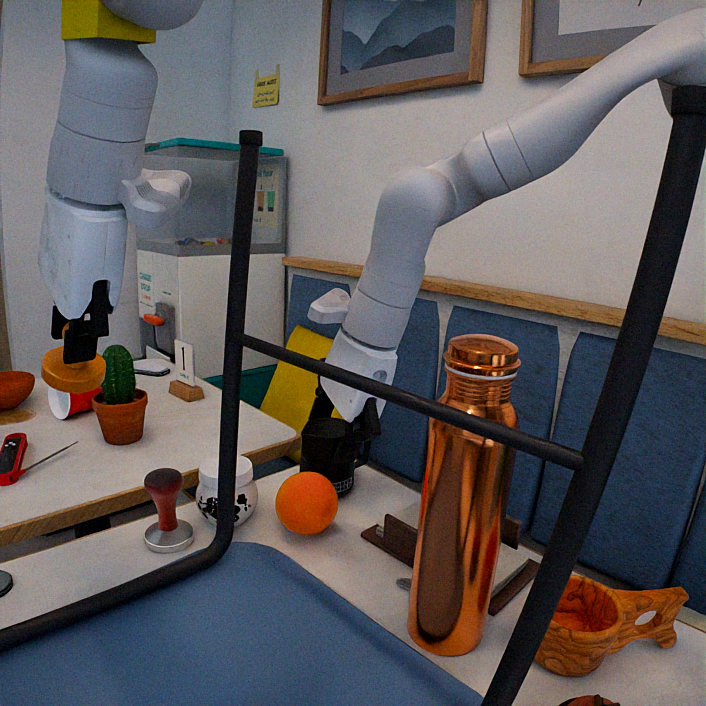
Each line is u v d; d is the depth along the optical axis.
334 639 0.440
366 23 1.261
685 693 0.382
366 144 1.348
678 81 0.410
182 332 1.451
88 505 0.638
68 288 0.399
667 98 0.442
